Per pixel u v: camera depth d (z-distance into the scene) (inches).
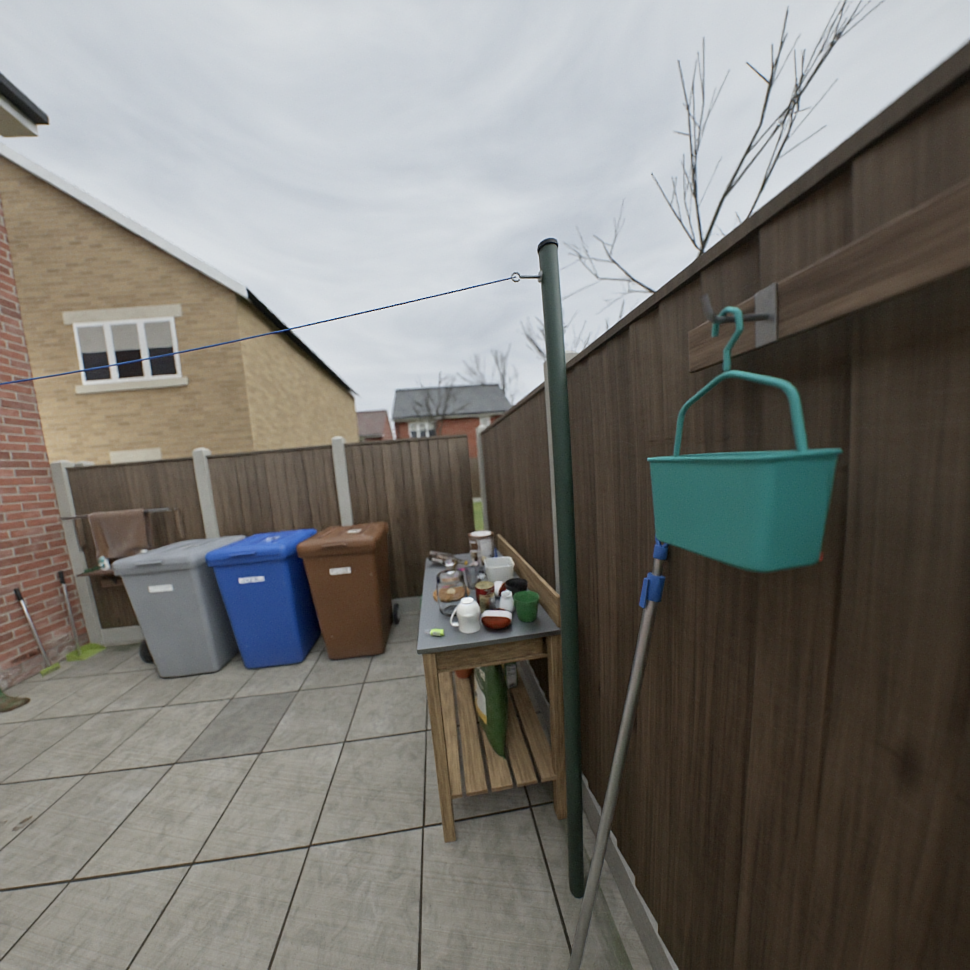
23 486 91.34
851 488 12.40
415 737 60.51
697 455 17.51
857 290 10.52
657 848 28.12
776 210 13.82
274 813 47.29
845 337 12.37
